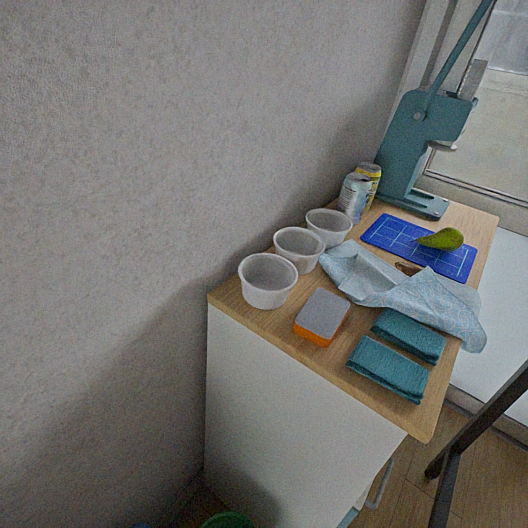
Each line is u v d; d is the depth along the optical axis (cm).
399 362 51.9
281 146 63.1
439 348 54.5
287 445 68.8
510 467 128.2
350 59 70.6
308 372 54.5
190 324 64.2
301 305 61.4
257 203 65.0
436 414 47.2
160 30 34.2
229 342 64.8
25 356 37.8
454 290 69.3
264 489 85.5
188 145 44.0
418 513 113.2
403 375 50.1
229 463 91.9
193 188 48.4
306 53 56.7
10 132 27.6
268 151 60.2
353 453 56.8
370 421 50.8
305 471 69.1
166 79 37.2
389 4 74.3
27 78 26.9
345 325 58.7
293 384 58.4
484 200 106.6
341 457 59.4
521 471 127.5
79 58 29.3
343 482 62.5
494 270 115.0
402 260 76.1
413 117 84.8
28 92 27.4
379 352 53.0
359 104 85.1
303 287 65.4
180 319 60.6
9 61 25.6
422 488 119.3
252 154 56.6
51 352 40.5
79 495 58.7
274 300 57.8
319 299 58.7
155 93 36.8
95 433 54.7
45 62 27.4
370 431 51.8
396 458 126.5
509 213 104.2
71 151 32.2
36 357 39.1
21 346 36.9
